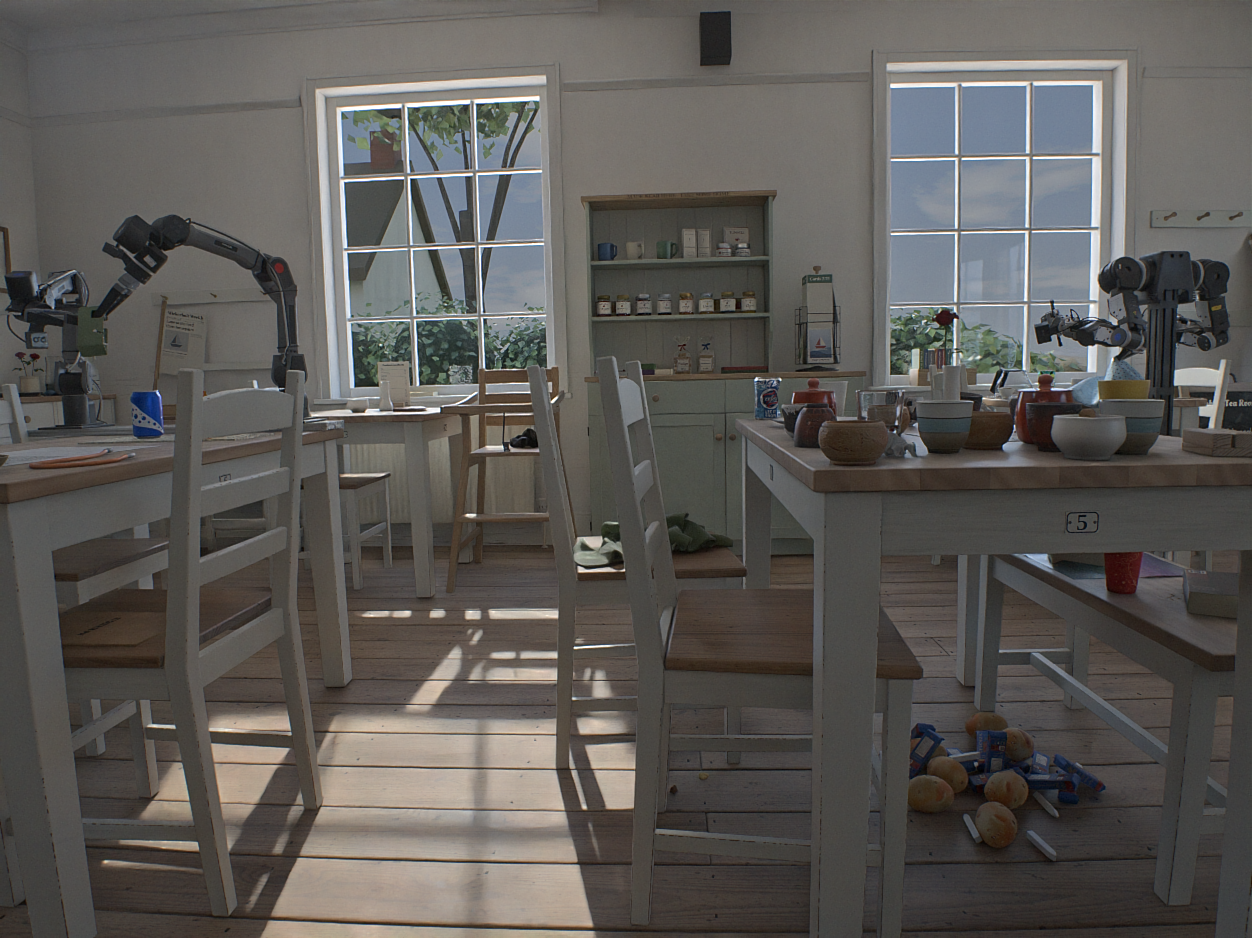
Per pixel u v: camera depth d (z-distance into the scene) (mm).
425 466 3123
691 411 3701
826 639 1019
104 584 1873
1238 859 1047
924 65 3825
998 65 3820
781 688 1144
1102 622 1441
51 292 1937
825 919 1064
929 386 3934
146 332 4167
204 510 1229
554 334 4033
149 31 3955
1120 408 1036
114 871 1373
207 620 1386
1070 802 1529
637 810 1204
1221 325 2483
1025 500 990
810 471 1000
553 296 4012
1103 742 1783
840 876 1055
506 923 1240
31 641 1095
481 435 3588
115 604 1497
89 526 1232
